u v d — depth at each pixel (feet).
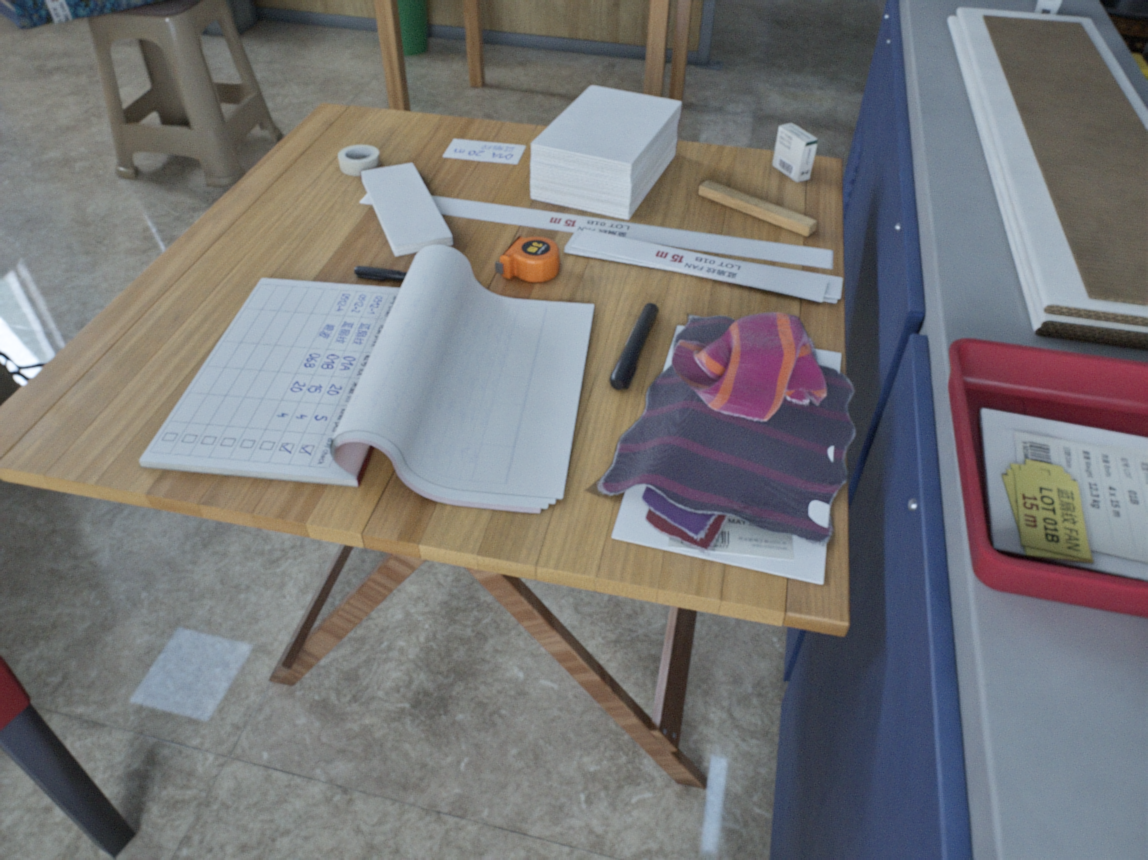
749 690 4.359
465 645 4.527
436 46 10.743
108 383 2.723
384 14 7.161
